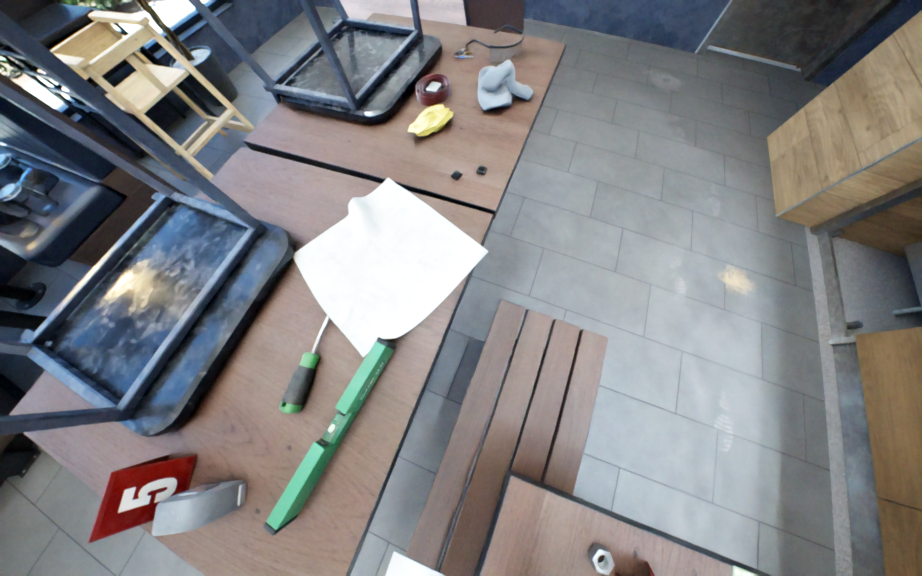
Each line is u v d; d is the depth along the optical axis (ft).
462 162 1.922
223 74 5.831
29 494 3.216
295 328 1.490
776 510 3.000
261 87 6.446
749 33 6.130
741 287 4.105
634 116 5.649
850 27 5.293
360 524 1.128
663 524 3.005
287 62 6.841
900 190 3.385
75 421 1.033
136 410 1.241
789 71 6.294
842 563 2.773
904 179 3.320
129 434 1.287
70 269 4.569
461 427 2.186
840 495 3.021
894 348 2.991
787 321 3.875
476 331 3.962
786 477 3.123
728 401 3.488
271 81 2.088
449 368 3.776
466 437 2.156
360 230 1.654
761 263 4.255
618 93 5.960
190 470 1.206
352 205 1.701
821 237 4.350
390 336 1.426
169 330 1.403
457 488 2.020
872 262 4.213
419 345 1.434
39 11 3.656
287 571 1.064
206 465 1.228
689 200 4.767
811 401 3.441
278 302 1.555
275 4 7.167
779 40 6.016
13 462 3.223
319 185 1.901
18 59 3.633
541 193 4.873
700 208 4.696
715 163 5.105
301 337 1.469
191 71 3.958
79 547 2.997
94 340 1.392
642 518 3.038
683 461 3.245
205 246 1.614
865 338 3.291
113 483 0.965
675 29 6.338
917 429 2.609
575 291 4.153
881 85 3.481
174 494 1.132
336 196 1.853
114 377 1.308
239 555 1.087
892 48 3.462
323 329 1.448
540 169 5.093
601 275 4.242
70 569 2.912
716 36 6.428
